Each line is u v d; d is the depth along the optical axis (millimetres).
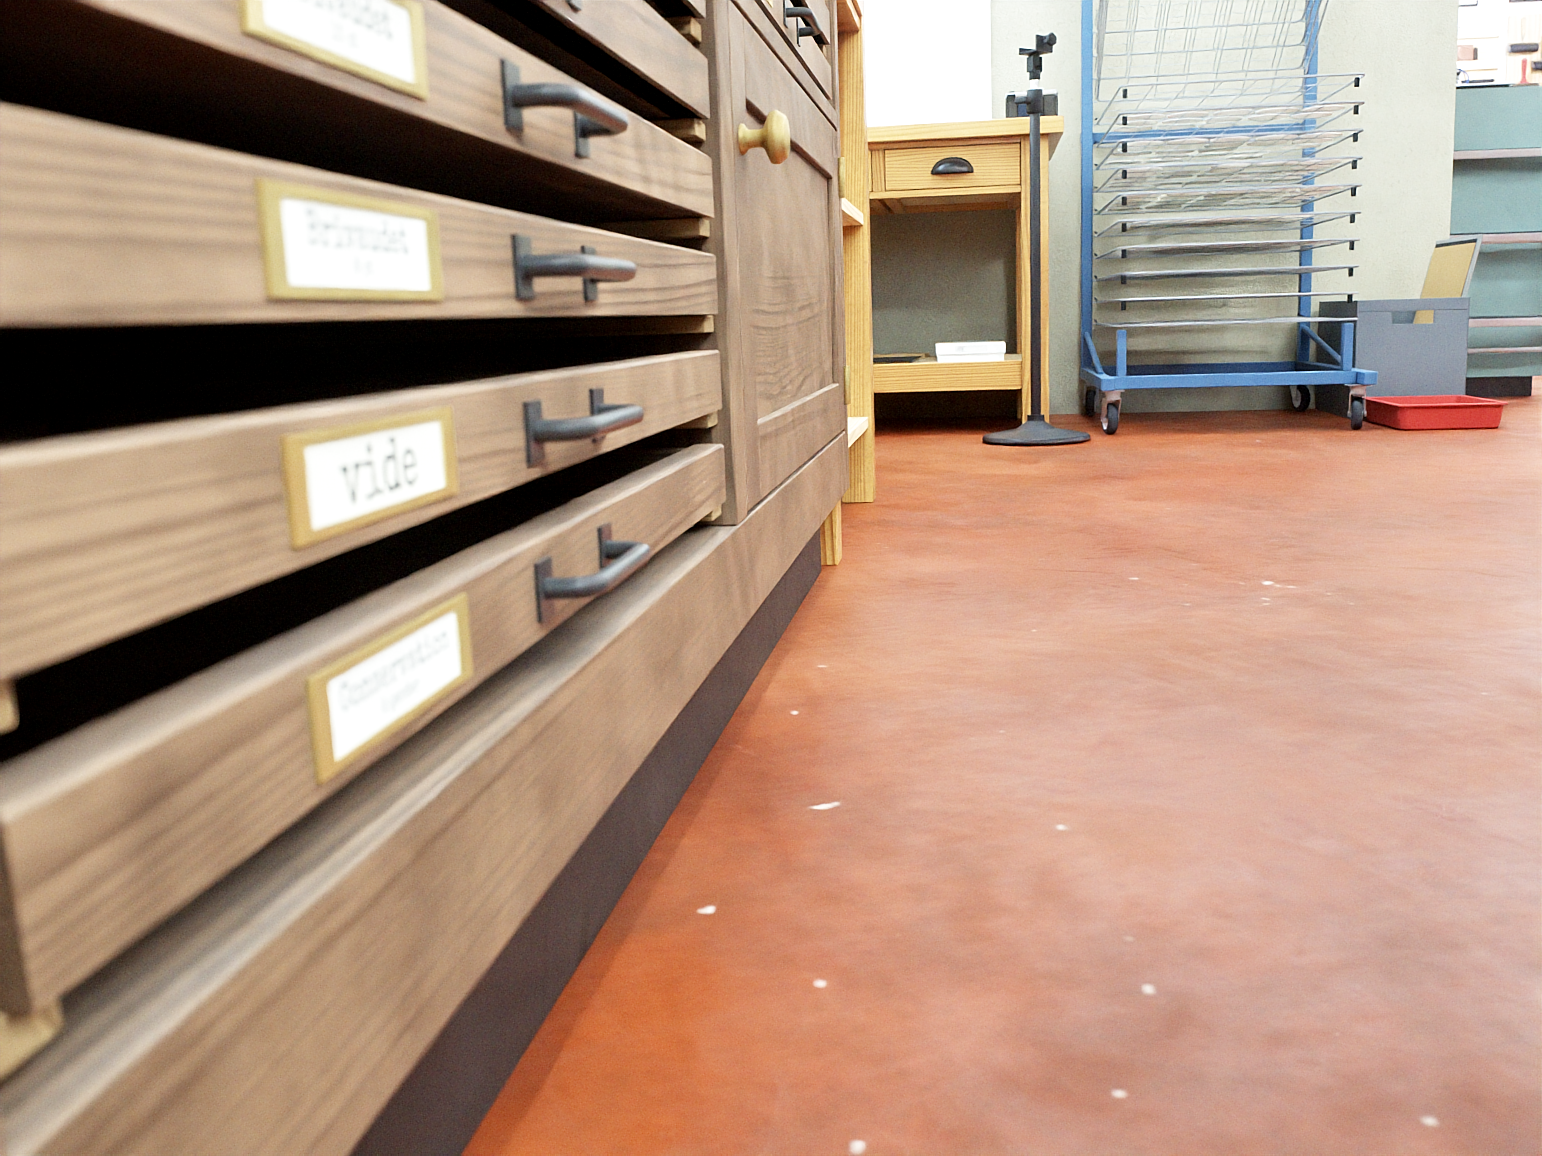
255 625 508
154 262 265
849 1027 584
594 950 666
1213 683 1094
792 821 828
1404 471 2386
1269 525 1858
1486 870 717
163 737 268
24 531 229
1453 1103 510
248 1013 290
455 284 420
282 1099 304
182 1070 265
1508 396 4072
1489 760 887
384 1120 435
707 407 805
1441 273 3553
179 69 312
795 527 1149
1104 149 3800
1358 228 3741
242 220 298
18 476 227
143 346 884
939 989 615
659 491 684
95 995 275
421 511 393
